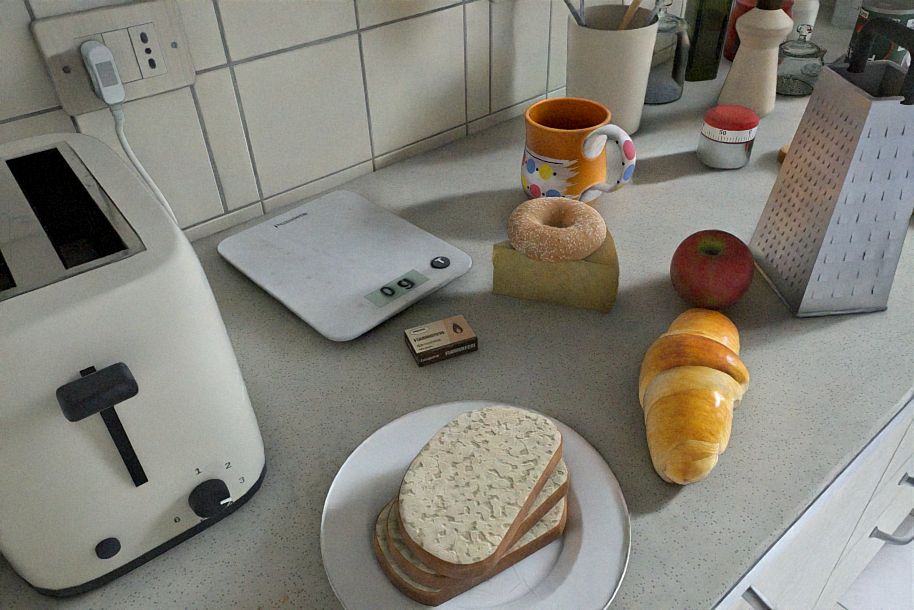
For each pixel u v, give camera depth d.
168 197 0.715
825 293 0.607
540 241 0.591
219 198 0.752
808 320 0.615
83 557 0.410
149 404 0.388
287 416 0.544
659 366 0.506
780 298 0.641
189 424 0.410
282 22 0.709
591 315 0.630
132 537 0.423
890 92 0.578
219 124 0.715
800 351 0.584
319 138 0.799
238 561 0.446
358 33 0.772
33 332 0.340
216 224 0.764
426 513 0.412
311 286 0.649
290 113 0.761
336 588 0.410
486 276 0.683
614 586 0.406
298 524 0.466
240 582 0.435
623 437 0.516
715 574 0.429
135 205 0.428
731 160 0.831
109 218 0.414
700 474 0.463
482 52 0.898
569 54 0.887
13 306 0.350
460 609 0.408
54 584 0.414
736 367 0.498
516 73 0.955
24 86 0.591
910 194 0.561
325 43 0.750
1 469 0.358
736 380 0.499
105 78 0.598
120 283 0.363
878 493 0.861
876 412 0.529
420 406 0.548
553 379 0.567
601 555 0.424
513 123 0.969
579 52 0.865
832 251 0.584
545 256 0.592
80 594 0.432
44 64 0.593
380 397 0.557
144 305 0.366
